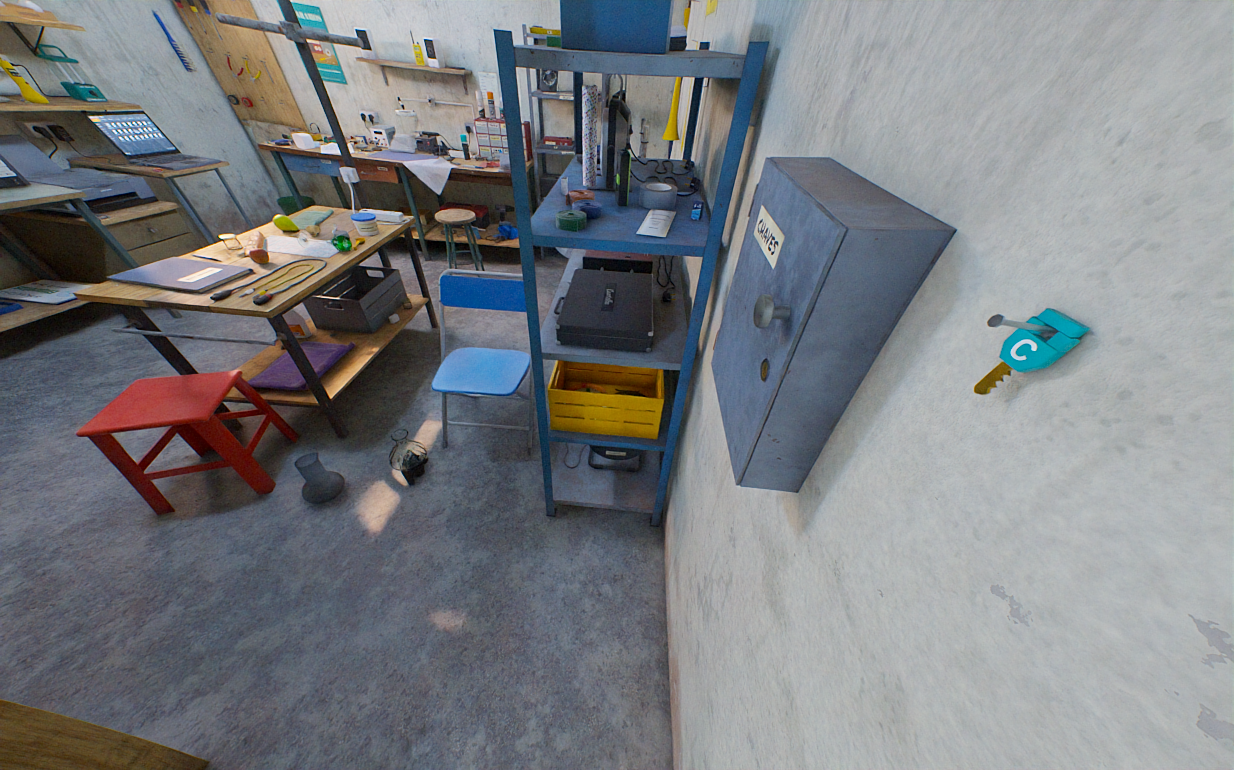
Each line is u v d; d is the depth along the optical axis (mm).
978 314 277
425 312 3108
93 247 2731
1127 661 205
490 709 1287
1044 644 233
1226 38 200
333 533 1706
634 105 3465
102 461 1979
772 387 407
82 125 2977
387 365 2581
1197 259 192
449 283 1892
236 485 1880
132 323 1725
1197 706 188
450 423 2040
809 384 396
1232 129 192
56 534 1726
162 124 3348
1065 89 251
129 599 1540
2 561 1658
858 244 311
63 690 1369
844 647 396
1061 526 226
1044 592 233
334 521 1747
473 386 1802
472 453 2046
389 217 2418
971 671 272
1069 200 238
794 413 421
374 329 2431
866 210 338
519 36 3279
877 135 414
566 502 1717
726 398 580
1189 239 195
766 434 443
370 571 1590
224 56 3588
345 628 1448
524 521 1762
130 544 1686
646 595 1546
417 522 1747
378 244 2196
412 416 2236
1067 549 223
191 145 3514
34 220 2662
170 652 1418
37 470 1945
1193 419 188
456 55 3389
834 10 554
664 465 1506
